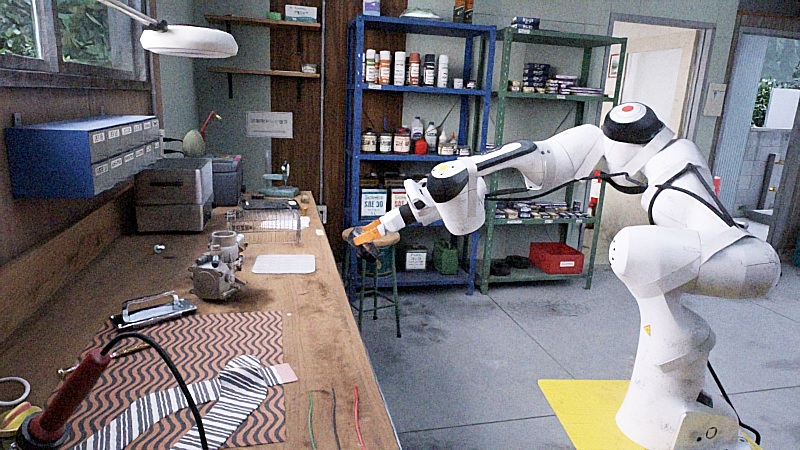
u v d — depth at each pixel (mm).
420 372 2484
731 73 4064
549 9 3586
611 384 1070
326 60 3318
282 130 3359
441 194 1062
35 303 991
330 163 3492
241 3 3118
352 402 749
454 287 3642
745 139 6351
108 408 703
